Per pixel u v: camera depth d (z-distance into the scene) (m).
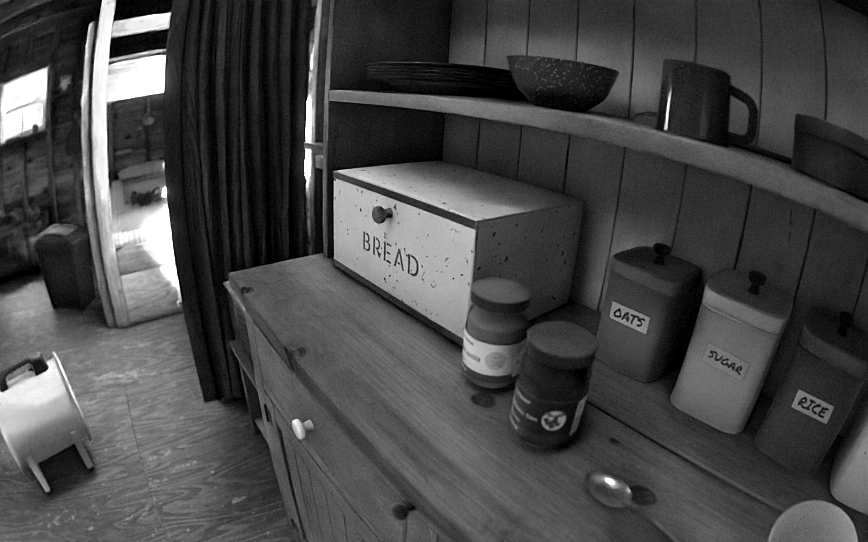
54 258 2.069
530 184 0.853
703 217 0.598
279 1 1.256
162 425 1.535
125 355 1.913
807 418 0.375
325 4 1.373
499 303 0.520
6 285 2.339
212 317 1.498
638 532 0.355
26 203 2.774
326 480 0.703
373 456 0.472
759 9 0.425
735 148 0.430
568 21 0.696
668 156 0.365
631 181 0.686
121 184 3.163
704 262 0.610
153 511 1.135
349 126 0.866
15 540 0.659
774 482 0.379
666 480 0.417
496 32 0.826
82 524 0.948
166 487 1.252
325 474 0.705
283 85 1.378
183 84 1.181
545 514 0.387
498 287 0.554
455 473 0.438
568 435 0.461
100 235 1.915
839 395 0.336
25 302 2.178
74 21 2.548
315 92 1.491
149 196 2.556
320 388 0.553
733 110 0.517
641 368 0.586
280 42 1.328
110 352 1.909
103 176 1.834
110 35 1.568
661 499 0.392
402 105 0.648
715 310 0.474
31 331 1.895
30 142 2.698
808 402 0.375
